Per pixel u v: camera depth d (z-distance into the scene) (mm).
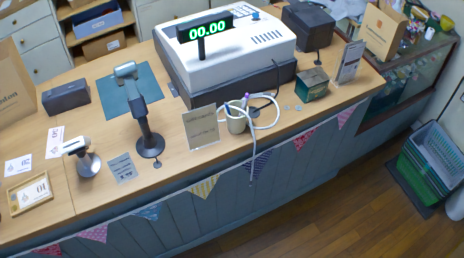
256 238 1769
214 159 1034
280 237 1774
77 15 2344
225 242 1750
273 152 1284
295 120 1127
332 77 1262
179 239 1499
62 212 884
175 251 1567
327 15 1289
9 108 1023
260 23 1124
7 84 951
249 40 1063
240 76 1098
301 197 1928
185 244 1568
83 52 2550
